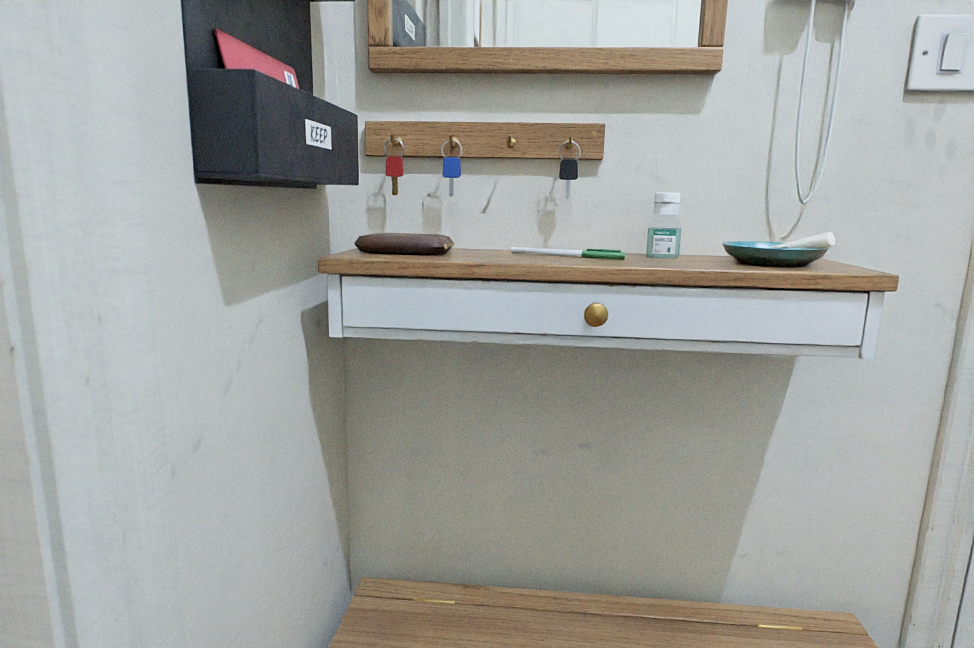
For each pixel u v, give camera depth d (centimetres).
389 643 81.0
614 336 68.6
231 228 56.4
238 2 55.4
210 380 53.8
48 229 34.0
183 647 47.2
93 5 35.5
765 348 67.9
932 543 86.6
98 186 36.9
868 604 91.3
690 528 91.3
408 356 89.7
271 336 65.7
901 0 74.7
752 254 69.5
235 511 59.2
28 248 33.0
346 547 95.3
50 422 35.0
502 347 88.2
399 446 92.8
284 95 53.3
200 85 48.4
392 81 82.0
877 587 90.6
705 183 81.1
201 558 53.4
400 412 91.6
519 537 94.1
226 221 55.4
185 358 49.8
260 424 63.9
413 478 93.7
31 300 33.4
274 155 51.8
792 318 66.4
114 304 38.6
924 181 78.7
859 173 79.2
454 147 81.8
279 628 70.8
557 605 89.2
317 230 77.8
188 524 51.2
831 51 76.5
